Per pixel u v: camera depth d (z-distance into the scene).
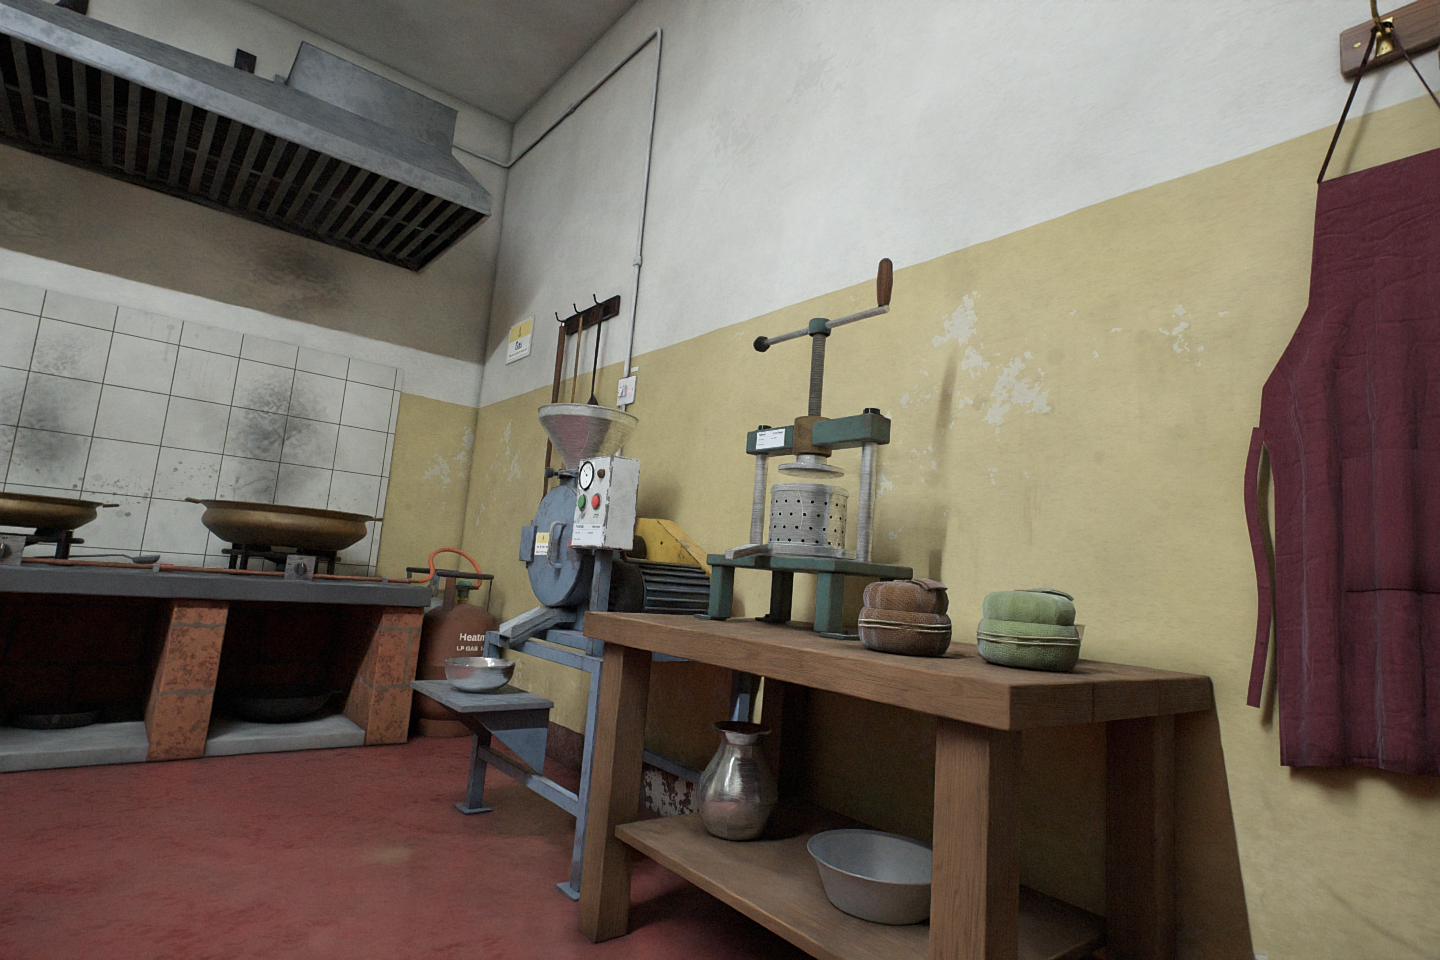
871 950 0.998
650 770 2.194
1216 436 1.187
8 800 1.865
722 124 2.406
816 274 1.959
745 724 1.492
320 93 2.990
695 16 2.639
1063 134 1.470
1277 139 1.185
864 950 0.996
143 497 2.878
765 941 1.428
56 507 2.262
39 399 2.713
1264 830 1.068
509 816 2.012
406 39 3.350
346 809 1.971
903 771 1.535
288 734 2.500
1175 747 1.167
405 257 3.490
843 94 1.982
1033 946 1.050
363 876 1.576
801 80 2.127
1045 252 1.462
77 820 1.768
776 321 2.055
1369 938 0.971
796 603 1.838
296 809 1.944
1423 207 1.012
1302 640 1.044
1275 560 1.081
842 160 1.947
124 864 1.552
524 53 3.375
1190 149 1.283
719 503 2.130
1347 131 1.116
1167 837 1.105
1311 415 1.061
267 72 3.236
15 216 2.712
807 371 1.930
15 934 1.262
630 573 1.764
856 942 1.017
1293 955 1.026
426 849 1.744
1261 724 1.088
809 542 1.432
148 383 2.908
